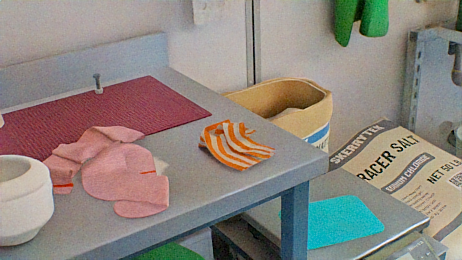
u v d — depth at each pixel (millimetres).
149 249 930
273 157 1029
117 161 1003
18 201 761
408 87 2058
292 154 1037
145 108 1240
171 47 1505
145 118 1194
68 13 1315
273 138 1096
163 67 1480
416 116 2116
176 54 1521
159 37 1443
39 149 1085
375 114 2089
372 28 1724
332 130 1983
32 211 780
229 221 1581
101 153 1004
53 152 1051
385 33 1798
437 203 1602
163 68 1473
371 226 1391
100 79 1390
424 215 1427
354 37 1886
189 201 911
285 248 1156
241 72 1667
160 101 1272
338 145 2029
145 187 938
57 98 1320
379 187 1699
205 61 1582
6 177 858
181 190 941
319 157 1024
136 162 1025
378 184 1711
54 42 1320
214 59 1597
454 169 1668
